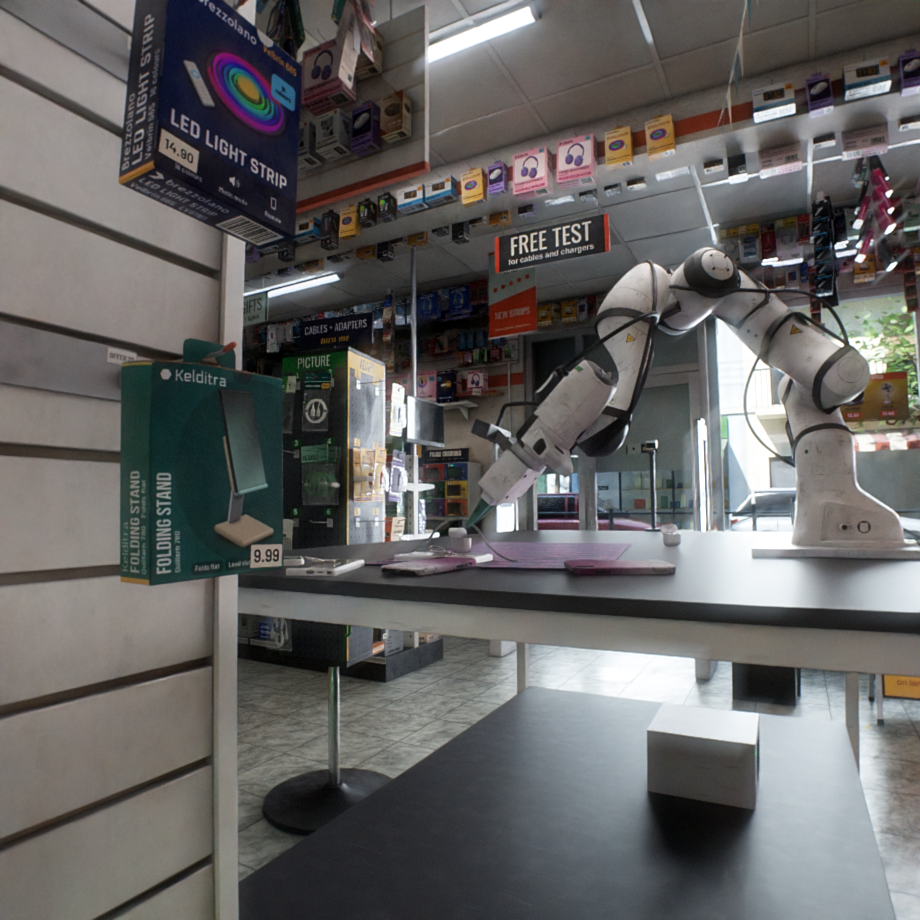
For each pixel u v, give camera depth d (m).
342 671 3.723
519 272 4.249
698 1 2.252
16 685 0.461
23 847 0.457
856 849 1.321
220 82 0.478
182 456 0.444
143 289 0.573
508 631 0.740
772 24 2.355
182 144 0.446
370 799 1.623
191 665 0.616
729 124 2.702
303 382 2.092
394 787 1.696
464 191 3.271
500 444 1.096
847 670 0.575
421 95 2.044
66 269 0.509
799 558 1.130
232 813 0.629
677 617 0.642
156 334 0.584
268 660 4.018
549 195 3.290
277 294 5.365
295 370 2.107
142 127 0.438
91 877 0.501
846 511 1.179
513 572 0.952
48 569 0.489
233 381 0.484
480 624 0.758
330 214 3.691
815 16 2.298
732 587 0.744
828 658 0.584
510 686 3.480
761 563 1.046
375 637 1.980
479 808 1.571
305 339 2.252
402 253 4.626
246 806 2.052
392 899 1.191
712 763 1.581
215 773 0.616
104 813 0.516
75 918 0.486
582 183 2.986
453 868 1.300
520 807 1.574
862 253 2.894
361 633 2.057
